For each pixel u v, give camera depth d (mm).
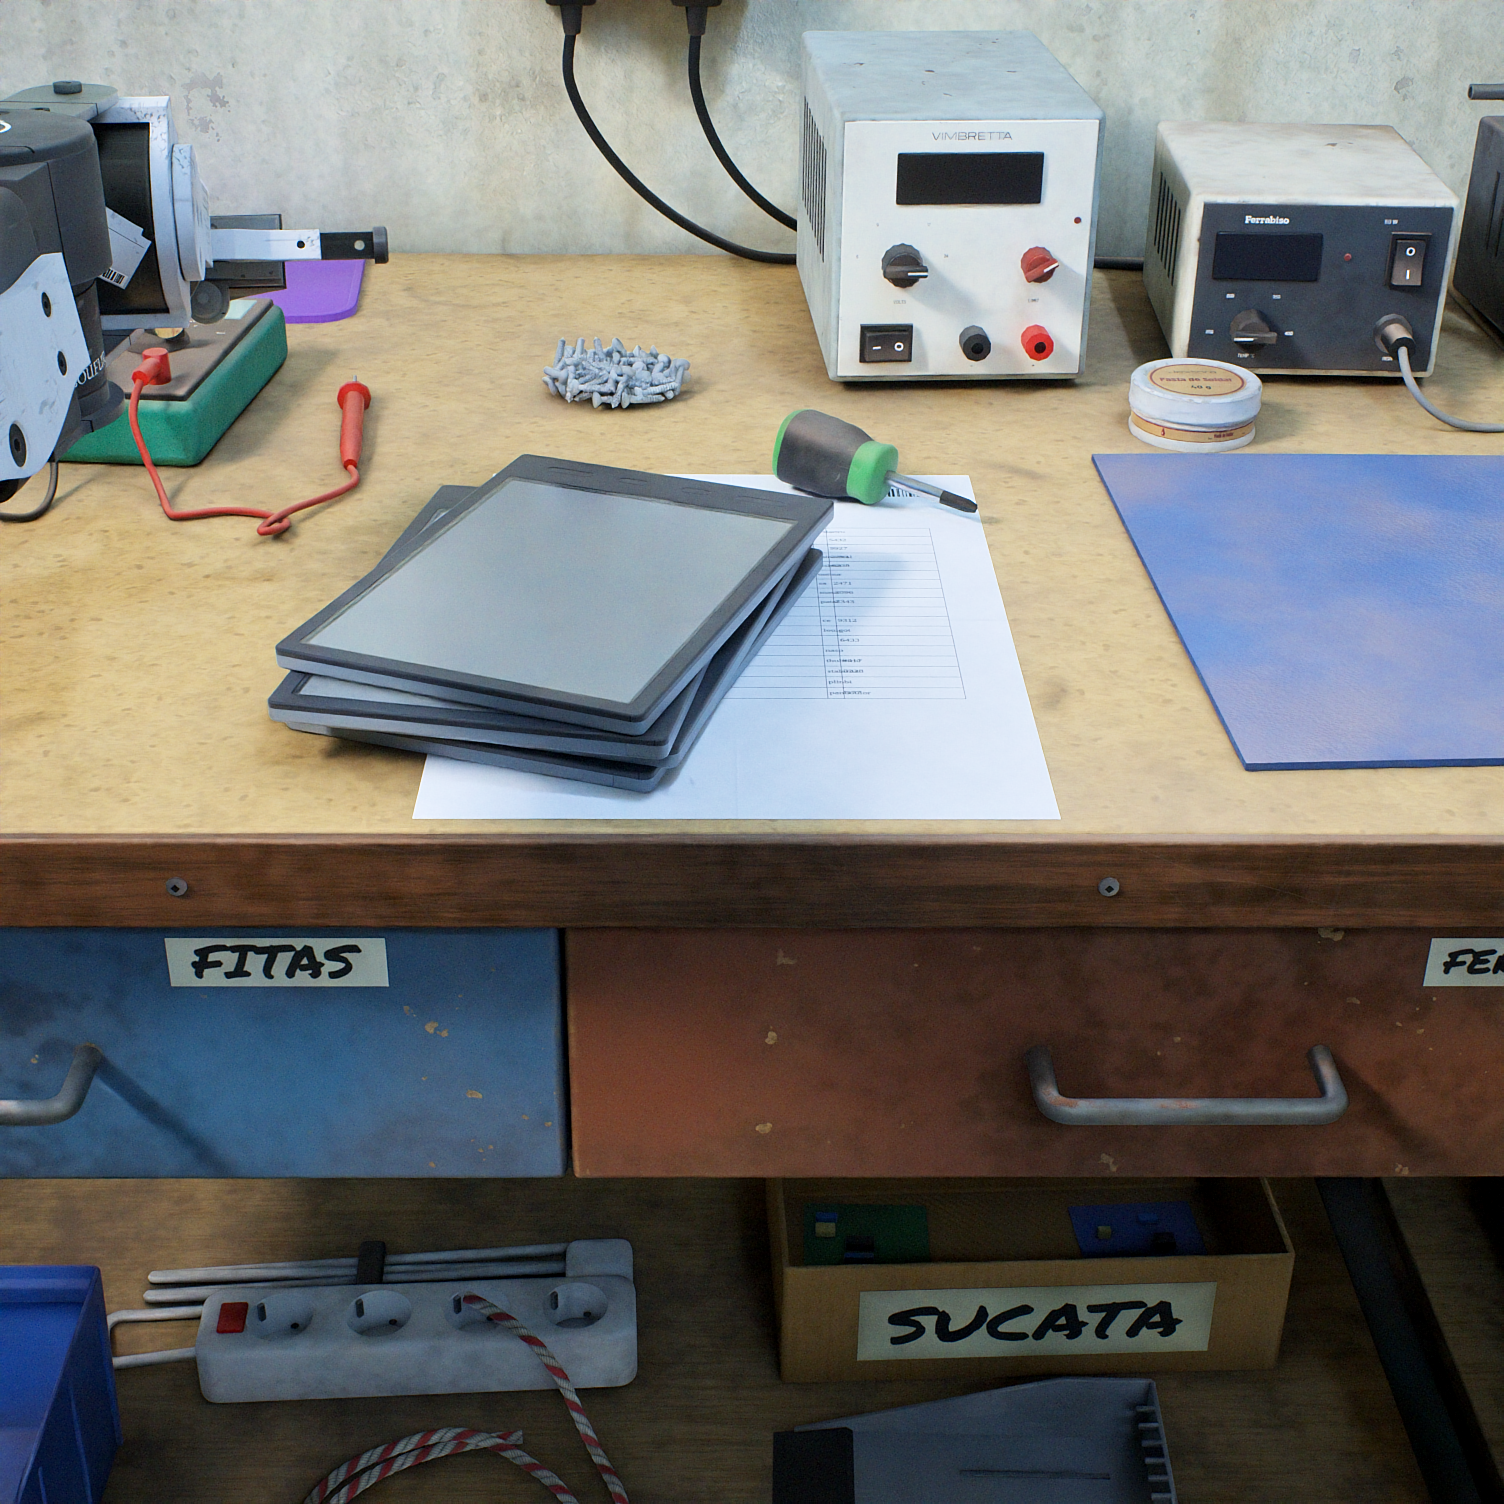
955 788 731
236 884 706
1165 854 706
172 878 704
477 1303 1295
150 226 637
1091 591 870
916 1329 1296
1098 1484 1243
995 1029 775
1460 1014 775
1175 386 1007
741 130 1242
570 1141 823
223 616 842
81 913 711
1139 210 1267
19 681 793
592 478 881
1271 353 1070
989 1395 1260
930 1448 1265
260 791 726
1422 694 788
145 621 837
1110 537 917
